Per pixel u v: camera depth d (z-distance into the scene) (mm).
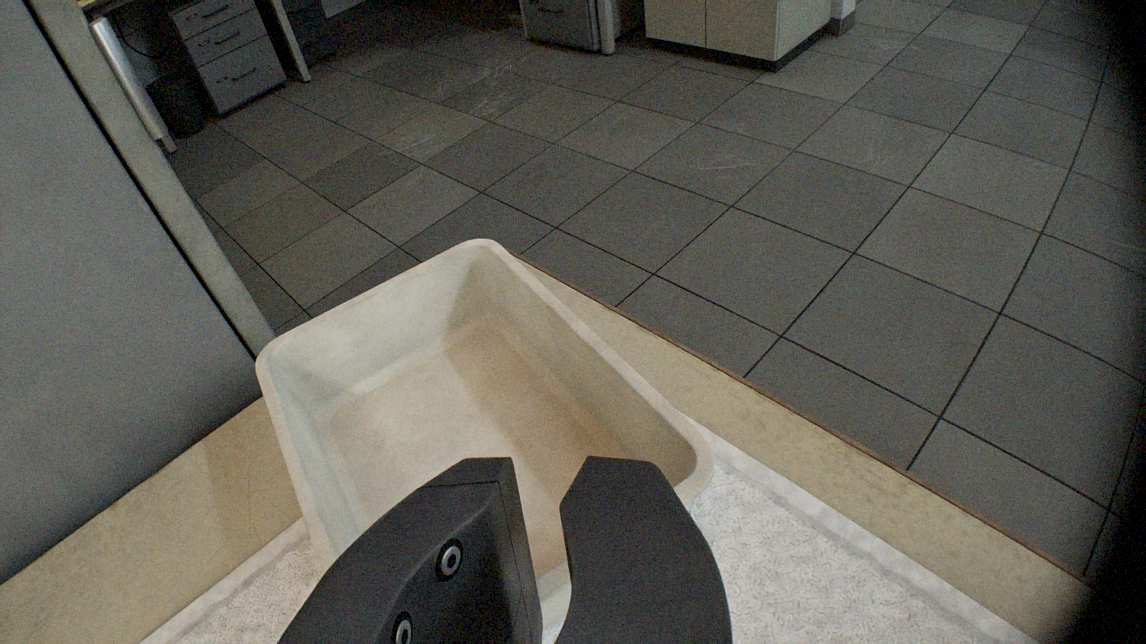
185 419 363
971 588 197
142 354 328
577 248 1631
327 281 1771
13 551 320
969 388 1069
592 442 276
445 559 112
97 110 268
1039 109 1633
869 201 1511
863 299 1287
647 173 1815
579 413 287
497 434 290
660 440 230
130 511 311
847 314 1268
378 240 1870
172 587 273
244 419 344
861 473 242
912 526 220
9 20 228
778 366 1216
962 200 1435
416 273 314
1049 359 1060
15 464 303
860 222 1462
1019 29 2009
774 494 243
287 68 3321
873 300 1278
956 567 204
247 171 2449
